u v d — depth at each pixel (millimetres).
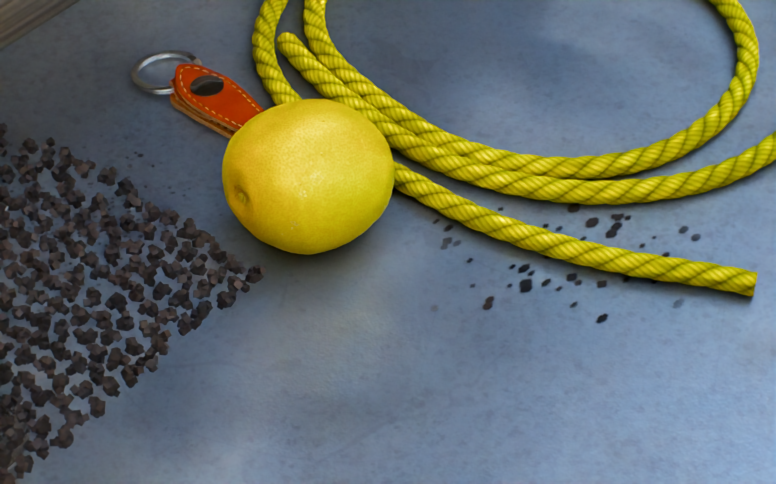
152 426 697
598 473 680
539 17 878
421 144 797
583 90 839
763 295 745
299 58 841
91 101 835
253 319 737
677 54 857
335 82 828
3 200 692
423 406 704
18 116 828
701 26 873
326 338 730
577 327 733
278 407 704
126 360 634
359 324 735
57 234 681
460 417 700
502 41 865
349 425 697
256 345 727
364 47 862
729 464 682
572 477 679
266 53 843
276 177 720
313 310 740
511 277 753
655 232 772
